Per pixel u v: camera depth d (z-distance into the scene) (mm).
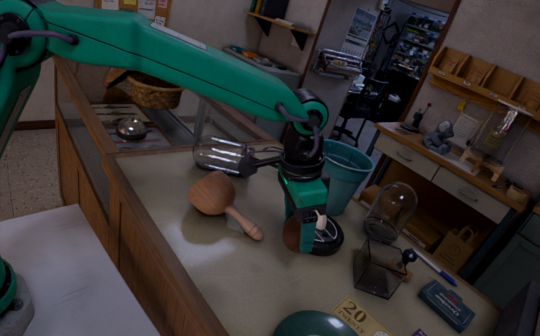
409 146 1820
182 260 530
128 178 683
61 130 1376
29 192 1728
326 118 399
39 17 257
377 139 1987
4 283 457
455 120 2025
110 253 905
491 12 1752
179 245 558
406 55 6615
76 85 1048
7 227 662
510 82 1740
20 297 497
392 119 5786
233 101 349
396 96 5544
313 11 2753
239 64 353
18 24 248
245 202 738
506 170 1832
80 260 662
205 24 2814
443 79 2025
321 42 2812
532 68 1643
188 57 312
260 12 2834
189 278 504
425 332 542
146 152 803
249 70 350
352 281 610
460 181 1649
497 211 1524
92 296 599
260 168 912
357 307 552
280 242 649
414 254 632
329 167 724
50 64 2150
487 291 1720
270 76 387
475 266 2036
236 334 440
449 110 2045
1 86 270
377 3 3016
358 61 3221
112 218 822
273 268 578
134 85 1025
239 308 481
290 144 426
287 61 3069
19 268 588
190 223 618
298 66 2974
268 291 528
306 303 529
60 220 739
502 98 1697
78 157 1105
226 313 466
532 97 1651
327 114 401
